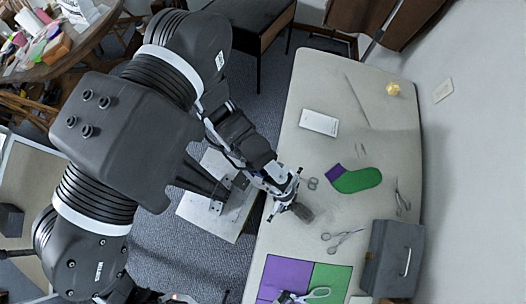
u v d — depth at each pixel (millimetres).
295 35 1691
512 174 257
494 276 243
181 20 188
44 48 728
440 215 504
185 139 238
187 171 344
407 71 800
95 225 153
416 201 598
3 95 606
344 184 614
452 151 494
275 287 552
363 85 707
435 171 570
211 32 192
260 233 593
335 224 592
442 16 492
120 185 153
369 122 669
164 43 194
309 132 662
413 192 606
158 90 178
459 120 466
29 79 808
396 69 910
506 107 277
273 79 1565
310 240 584
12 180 1189
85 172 149
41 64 819
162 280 1229
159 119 171
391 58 966
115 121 137
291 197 490
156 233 1306
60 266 123
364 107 684
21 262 1011
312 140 656
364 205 603
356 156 641
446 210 481
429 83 631
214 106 380
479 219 343
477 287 281
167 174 230
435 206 538
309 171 632
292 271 562
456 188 455
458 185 449
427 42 621
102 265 169
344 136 658
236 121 416
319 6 1399
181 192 1370
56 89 1056
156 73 177
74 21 854
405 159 635
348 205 604
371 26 736
